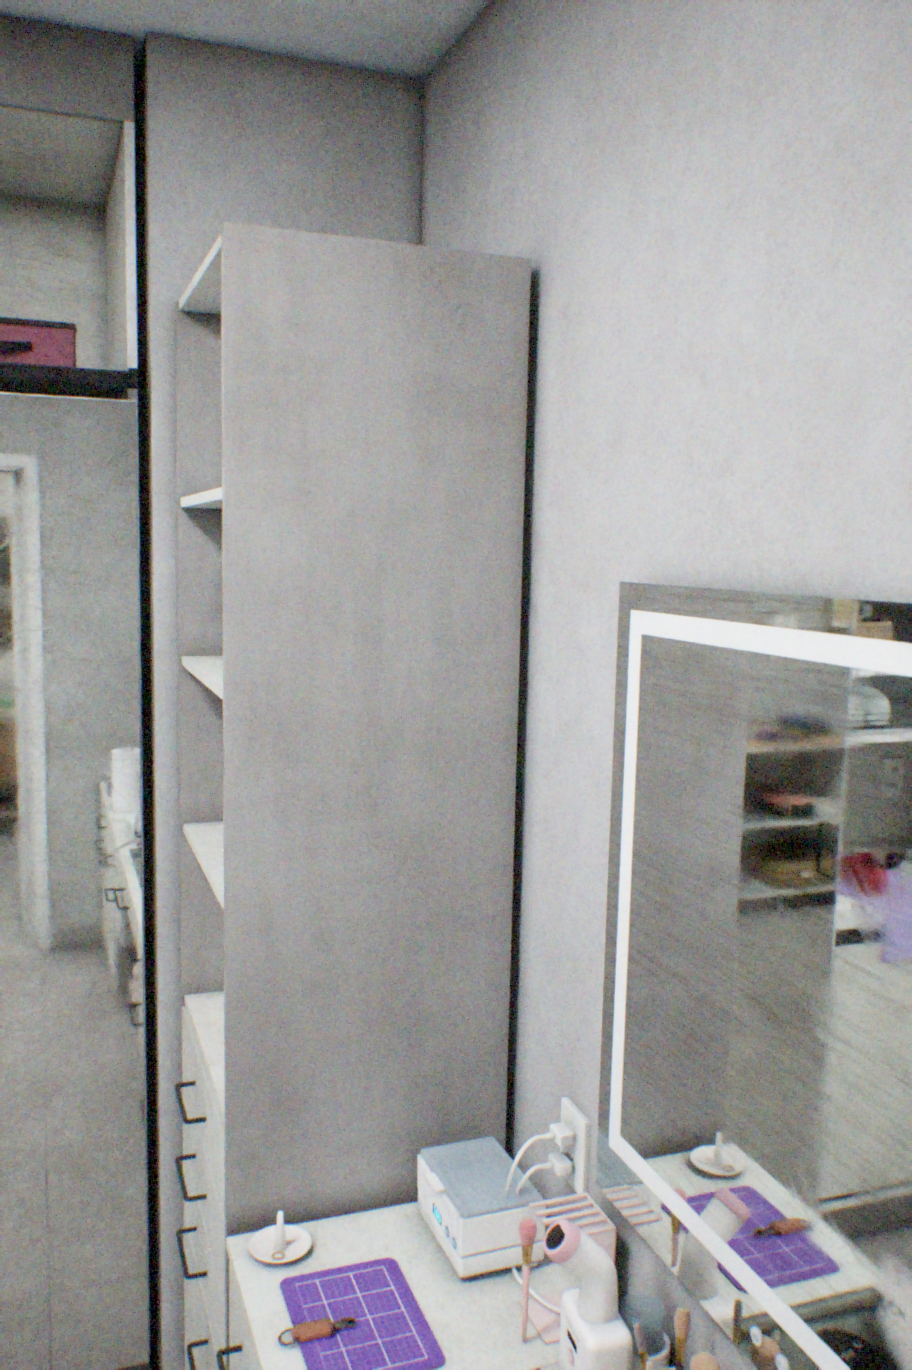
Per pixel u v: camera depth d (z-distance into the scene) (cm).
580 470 164.9
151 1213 256.5
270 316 162.2
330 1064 179.8
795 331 118.1
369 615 172.8
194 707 221.4
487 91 194.5
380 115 223.0
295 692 170.4
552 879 177.2
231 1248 172.4
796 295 117.8
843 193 110.7
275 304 162.3
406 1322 156.4
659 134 142.4
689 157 136.1
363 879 177.8
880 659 102.1
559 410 171.0
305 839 173.8
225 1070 174.6
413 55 214.6
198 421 214.9
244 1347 163.5
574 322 165.6
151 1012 244.8
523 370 176.3
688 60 135.8
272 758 170.4
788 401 119.4
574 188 164.7
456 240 210.2
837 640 107.5
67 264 263.6
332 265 164.3
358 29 204.3
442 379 172.0
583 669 165.5
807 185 115.7
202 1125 201.8
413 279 168.6
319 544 168.8
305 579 168.7
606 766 159.5
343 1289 163.0
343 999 179.2
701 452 135.1
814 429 115.6
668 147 140.4
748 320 125.7
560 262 169.5
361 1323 156.0
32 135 218.8
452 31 204.3
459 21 200.3
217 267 177.2
